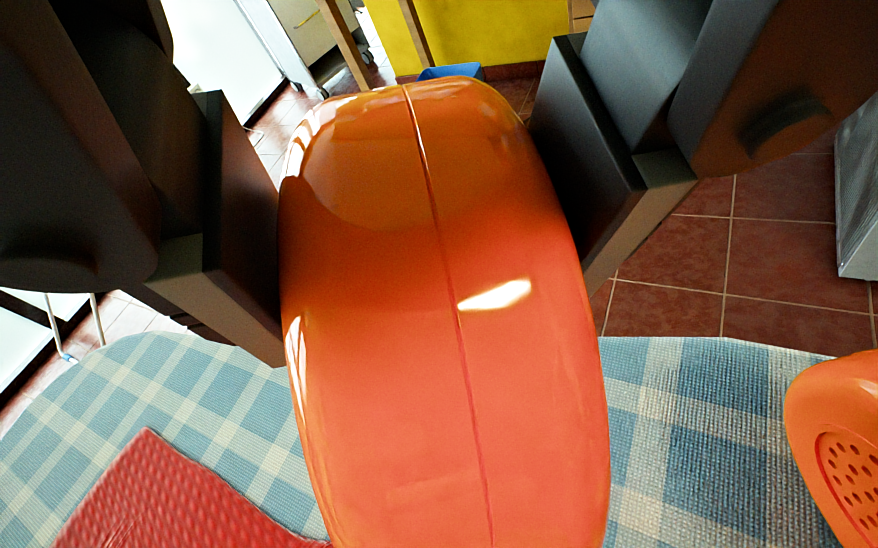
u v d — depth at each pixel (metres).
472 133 0.050
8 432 0.339
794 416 0.137
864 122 0.994
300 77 2.529
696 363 0.192
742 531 0.155
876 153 0.897
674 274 1.137
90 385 0.338
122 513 0.250
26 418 0.342
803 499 0.154
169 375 0.312
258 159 0.055
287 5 2.164
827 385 0.117
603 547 0.165
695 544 0.157
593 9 1.086
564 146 0.051
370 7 1.962
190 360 0.314
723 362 0.188
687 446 0.175
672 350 0.198
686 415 0.181
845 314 0.946
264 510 0.224
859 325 0.926
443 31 1.913
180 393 0.297
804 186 1.153
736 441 0.170
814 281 1.006
